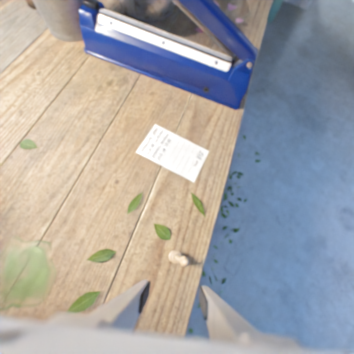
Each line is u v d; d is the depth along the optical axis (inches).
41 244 12.38
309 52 83.06
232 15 24.60
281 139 63.30
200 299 5.05
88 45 18.08
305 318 44.63
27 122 15.39
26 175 13.86
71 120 15.98
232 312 3.27
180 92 18.66
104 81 17.94
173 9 22.06
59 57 18.30
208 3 13.13
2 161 14.01
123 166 15.10
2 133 14.78
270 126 64.72
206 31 14.48
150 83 18.59
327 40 88.31
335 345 43.34
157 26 21.86
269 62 77.05
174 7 23.60
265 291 45.64
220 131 17.57
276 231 51.47
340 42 89.16
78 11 17.22
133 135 16.23
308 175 59.47
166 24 22.20
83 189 14.03
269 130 64.02
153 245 13.26
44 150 14.73
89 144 15.40
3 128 14.94
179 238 13.66
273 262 48.37
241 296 44.57
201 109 18.22
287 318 44.14
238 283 45.51
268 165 58.87
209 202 14.94
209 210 14.70
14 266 11.75
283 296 45.75
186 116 17.69
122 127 16.37
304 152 62.58
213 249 47.64
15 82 16.62
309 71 78.30
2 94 16.03
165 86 18.69
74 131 15.65
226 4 25.34
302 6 95.21
